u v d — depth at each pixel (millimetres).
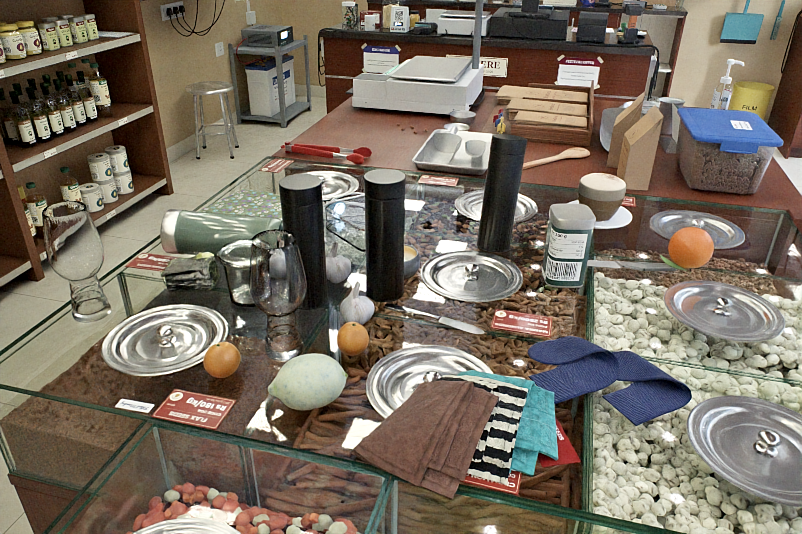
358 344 929
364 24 3802
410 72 2101
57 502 999
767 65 4777
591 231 1082
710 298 1122
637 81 3305
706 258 1157
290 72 5241
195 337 1006
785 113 4578
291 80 5275
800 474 768
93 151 3567
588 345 945
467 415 765
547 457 778
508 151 1160
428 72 2103
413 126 1965
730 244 1286
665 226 1382
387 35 3518
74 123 3071
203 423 825
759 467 777
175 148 4325
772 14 4616
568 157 1729
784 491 746
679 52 4894
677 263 1187
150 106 3501
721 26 4737
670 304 1086
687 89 5002
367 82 2088
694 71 4928
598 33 3320
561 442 800
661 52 4919
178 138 4356
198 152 4331
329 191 1537
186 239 1170
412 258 1196
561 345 972
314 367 821
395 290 1080
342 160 1711
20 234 2781
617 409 852
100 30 3392
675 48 4694
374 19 3619
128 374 911
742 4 4636
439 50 3501
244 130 4936
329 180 1605
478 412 767
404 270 1134
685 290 1131
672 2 4737
